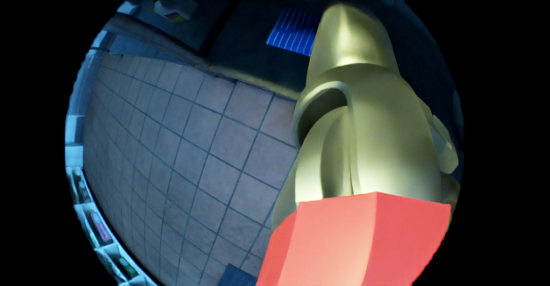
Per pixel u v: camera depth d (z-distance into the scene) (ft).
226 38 2.177
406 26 1.447
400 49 1.560
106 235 4.071
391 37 1.582
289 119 2.812
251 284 3.041
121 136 4.035
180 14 2.103
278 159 2.869
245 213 3.034
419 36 1.377
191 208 3.339
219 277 3.263
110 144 4.294
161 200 3.580
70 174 4.293
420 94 1.526
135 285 3.082
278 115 2.854
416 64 1.499
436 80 1.385
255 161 2.965
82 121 5.464
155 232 3.742
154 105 3.577
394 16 1.494
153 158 3.601
